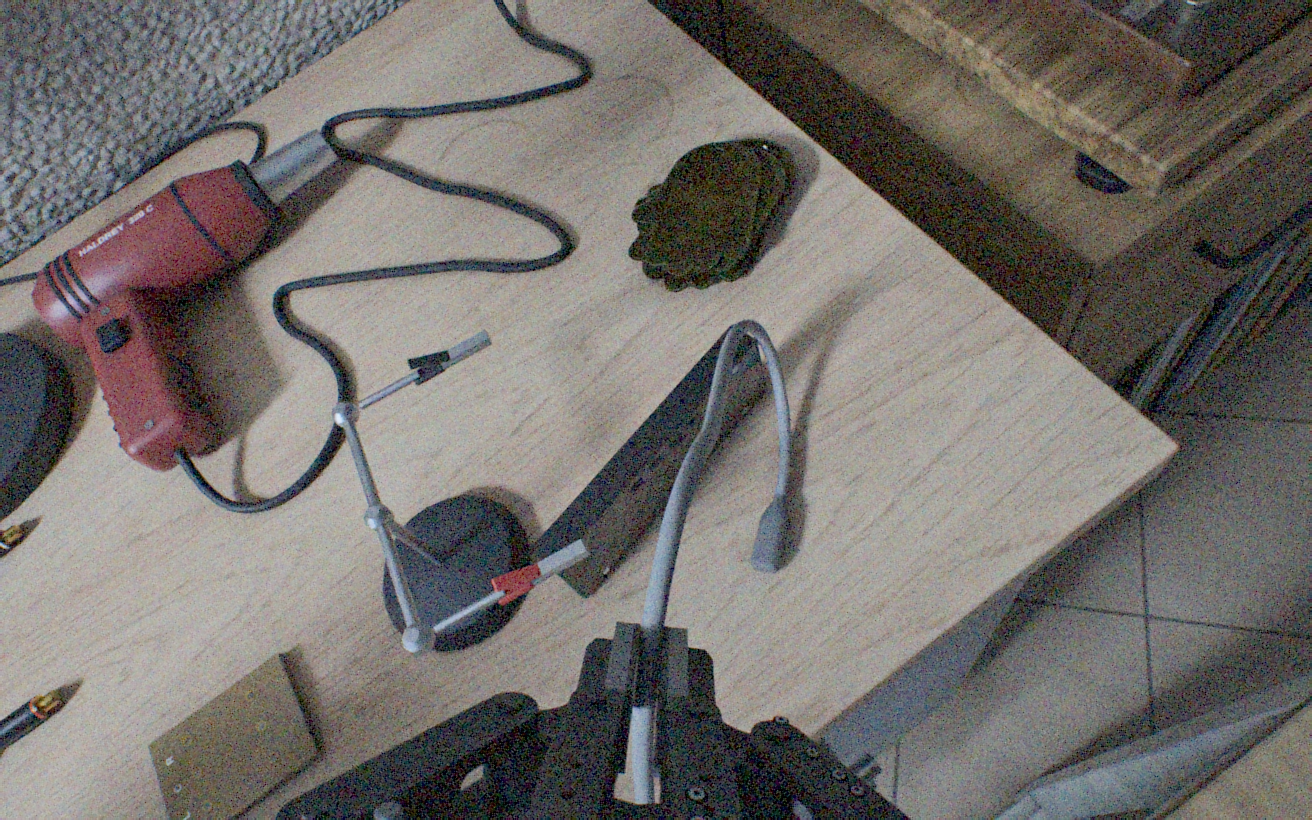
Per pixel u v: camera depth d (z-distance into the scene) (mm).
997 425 419
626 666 207
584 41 616
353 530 476
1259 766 349
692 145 547
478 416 491
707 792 155
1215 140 505
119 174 667
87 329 528
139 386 498
